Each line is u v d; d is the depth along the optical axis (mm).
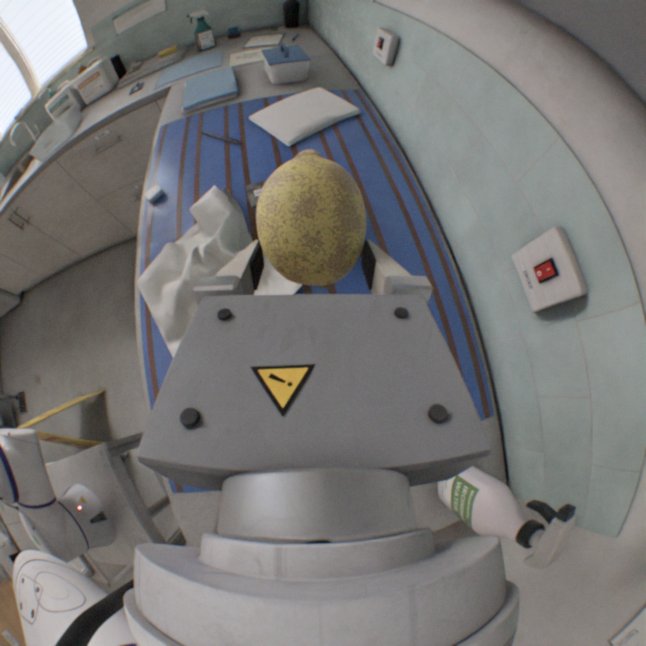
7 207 487
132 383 1208
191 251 385
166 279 388
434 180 434
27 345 1177
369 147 494
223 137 476
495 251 336
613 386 162
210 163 467
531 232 257
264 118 489
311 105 506
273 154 477
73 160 615
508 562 314
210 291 115
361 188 465
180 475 60
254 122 496
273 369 80
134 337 1263
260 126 492
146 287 378
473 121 276
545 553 116
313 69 578
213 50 635
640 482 74
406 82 377
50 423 1082
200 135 489
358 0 307
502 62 163
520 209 263
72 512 289
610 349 167
